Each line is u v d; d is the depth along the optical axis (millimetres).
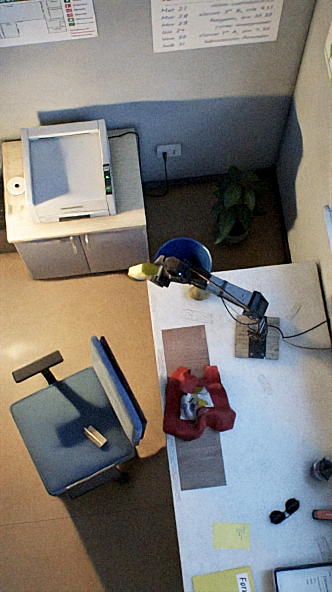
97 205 3598
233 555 3287
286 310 3585
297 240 4113
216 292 3100
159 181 4481
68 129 3603
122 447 3689
